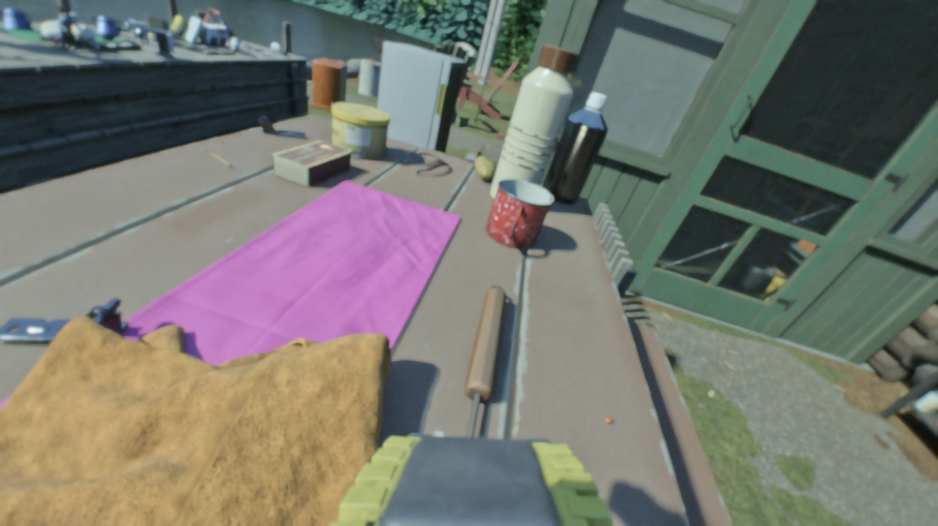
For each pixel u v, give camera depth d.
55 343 0.199
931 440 1.519
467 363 0.311
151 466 0.160
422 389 0.276
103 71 1.451
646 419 0.307
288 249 0.374
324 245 0.396
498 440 0.059
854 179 1.472
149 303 0.275
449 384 0.287
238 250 0.351
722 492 1.055
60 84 1.314
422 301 0.365
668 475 0.265
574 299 0.442
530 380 0.312
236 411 0.183
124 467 0.167
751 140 1.478
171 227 0.360
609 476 0.253
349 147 0.642
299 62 2.739
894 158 1.407
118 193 0.384
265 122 0.633
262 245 0.368
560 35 1.418
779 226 1.637
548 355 0.345
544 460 0.122
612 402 0.314
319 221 0.436
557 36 1.422
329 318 0.308
